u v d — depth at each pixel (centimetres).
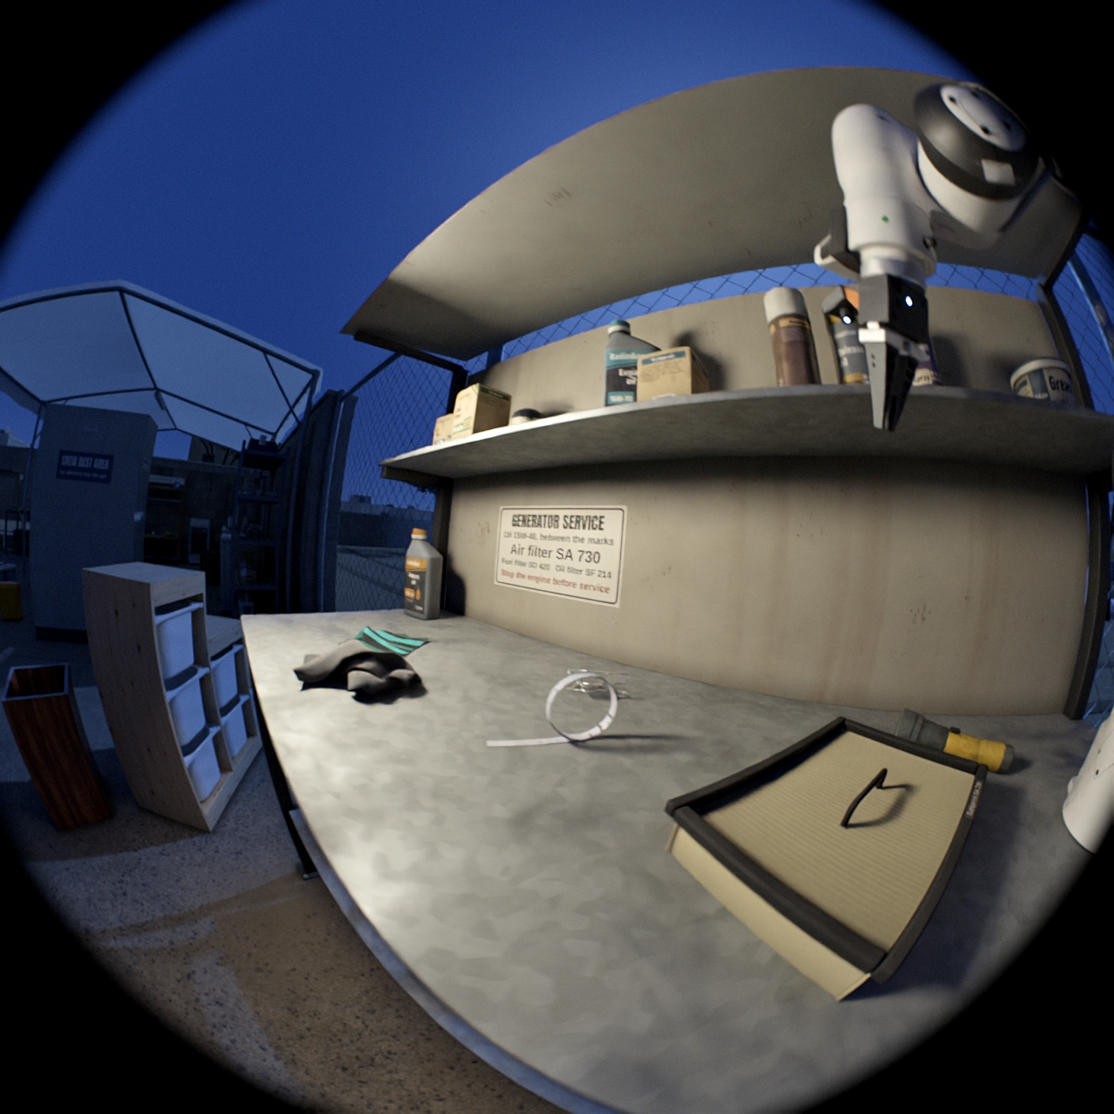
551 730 39.1
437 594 89.4
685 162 29.1
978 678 24.6
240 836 58.9
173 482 453.8
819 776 20.5
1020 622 20.2
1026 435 14.7
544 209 42.3
